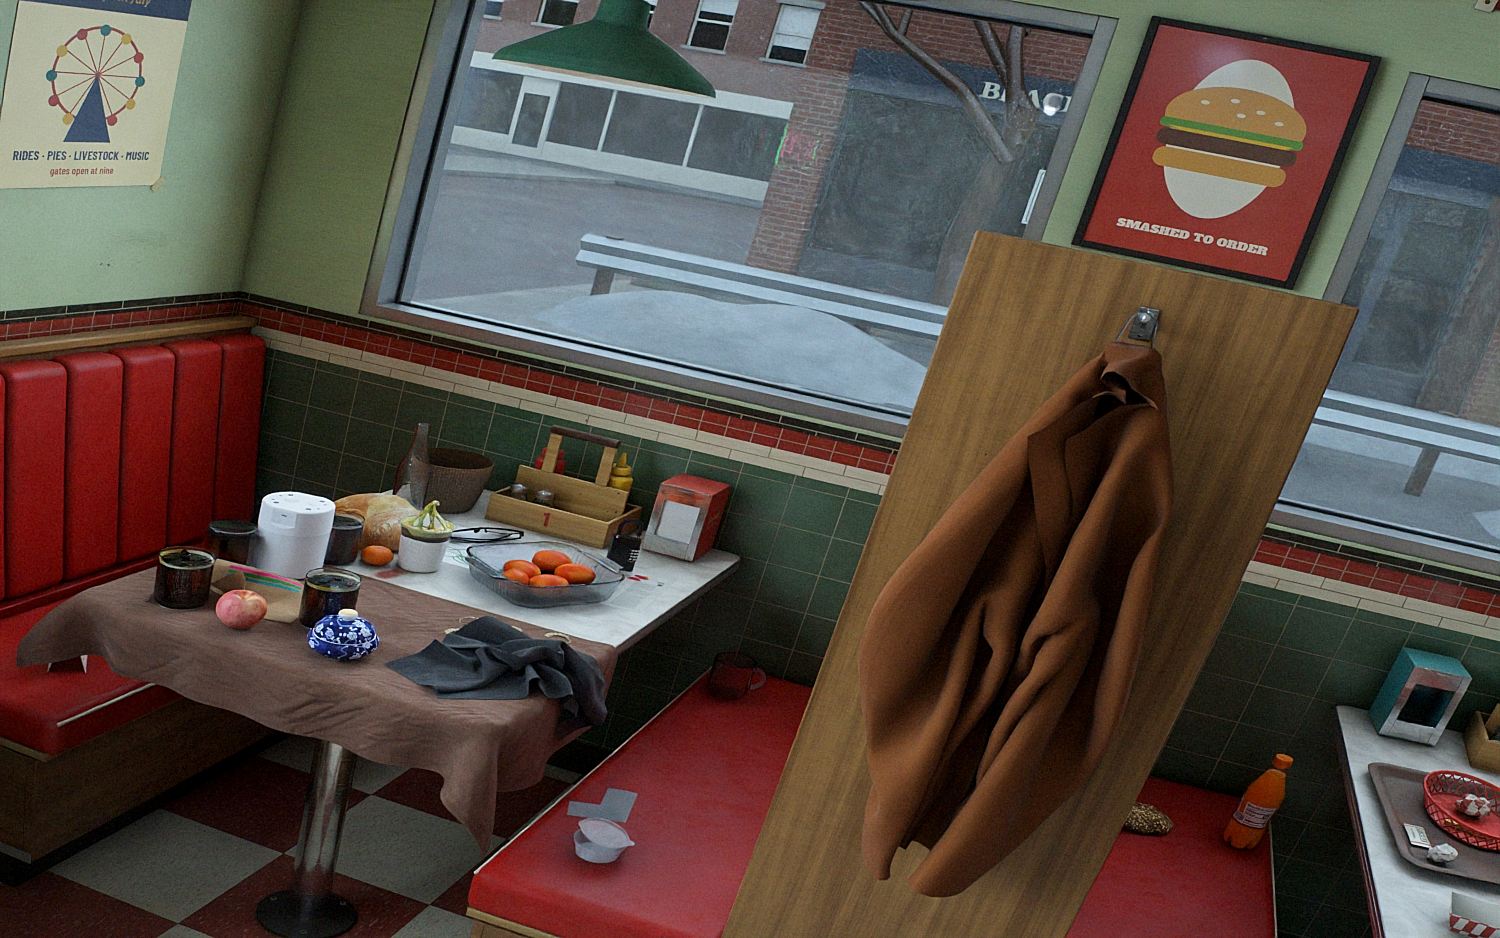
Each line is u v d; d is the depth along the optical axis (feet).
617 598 8.000
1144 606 4.611
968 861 4.898
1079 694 4.996
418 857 8.494
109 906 7.284
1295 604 8.356
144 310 8.994
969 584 4.898
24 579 8.071
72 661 7.523
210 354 9.268
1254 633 8.466
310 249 9.670
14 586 8.011
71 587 8.487
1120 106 7.924
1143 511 4.713
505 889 6.229
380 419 9.819
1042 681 4.678
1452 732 8.201
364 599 7.240
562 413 9.412
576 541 8.880
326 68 9.317
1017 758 4.779
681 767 7.739
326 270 9.673
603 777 7.443
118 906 7.304
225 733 8.608
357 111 9.326
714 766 7.828
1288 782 8.618
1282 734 8.560
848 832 5.554
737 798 7.486
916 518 5.167
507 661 6.553
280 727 6.263
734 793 7.539
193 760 8.352
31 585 8.140
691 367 9.362
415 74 9.154
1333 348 4.620
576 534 8.868
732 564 9.051
